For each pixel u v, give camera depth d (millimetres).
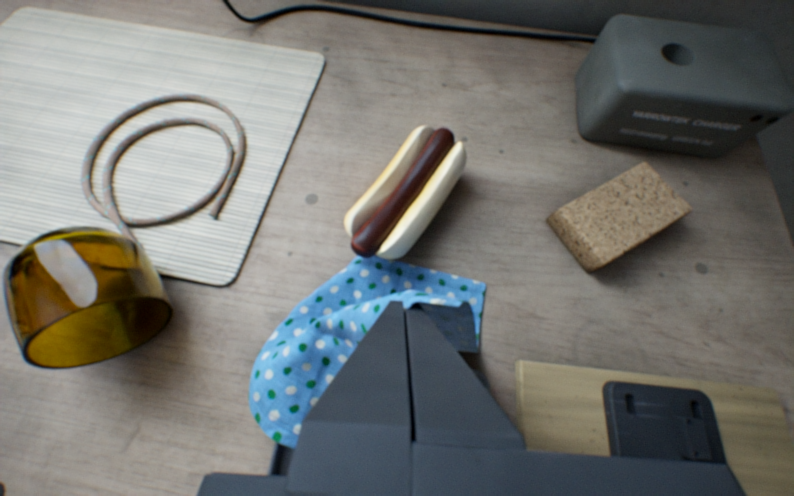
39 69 353
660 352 253
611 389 222
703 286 275
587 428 221
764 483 210
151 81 349
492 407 60
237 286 268
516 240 288
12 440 223
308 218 293
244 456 222
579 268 279
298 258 278
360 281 263
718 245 290
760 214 303
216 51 369
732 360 252
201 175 304
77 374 240
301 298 265
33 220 283
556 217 277
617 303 268
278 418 211
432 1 410
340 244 284
